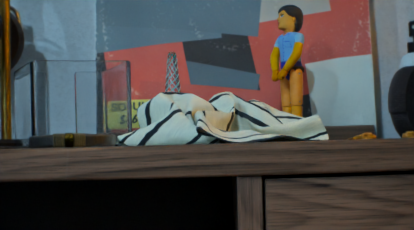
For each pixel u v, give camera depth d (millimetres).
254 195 843
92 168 841
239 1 1219
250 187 843
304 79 1199
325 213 840
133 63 1207
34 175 841
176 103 980
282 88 1124
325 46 1206
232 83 1200
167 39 1212
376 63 1325
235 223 1048
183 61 1206
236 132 921
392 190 840
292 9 1115
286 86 1122
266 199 842
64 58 1332
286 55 1113
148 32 1214
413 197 840
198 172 839
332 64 1202
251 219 842
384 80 1324
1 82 1151
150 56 1208
